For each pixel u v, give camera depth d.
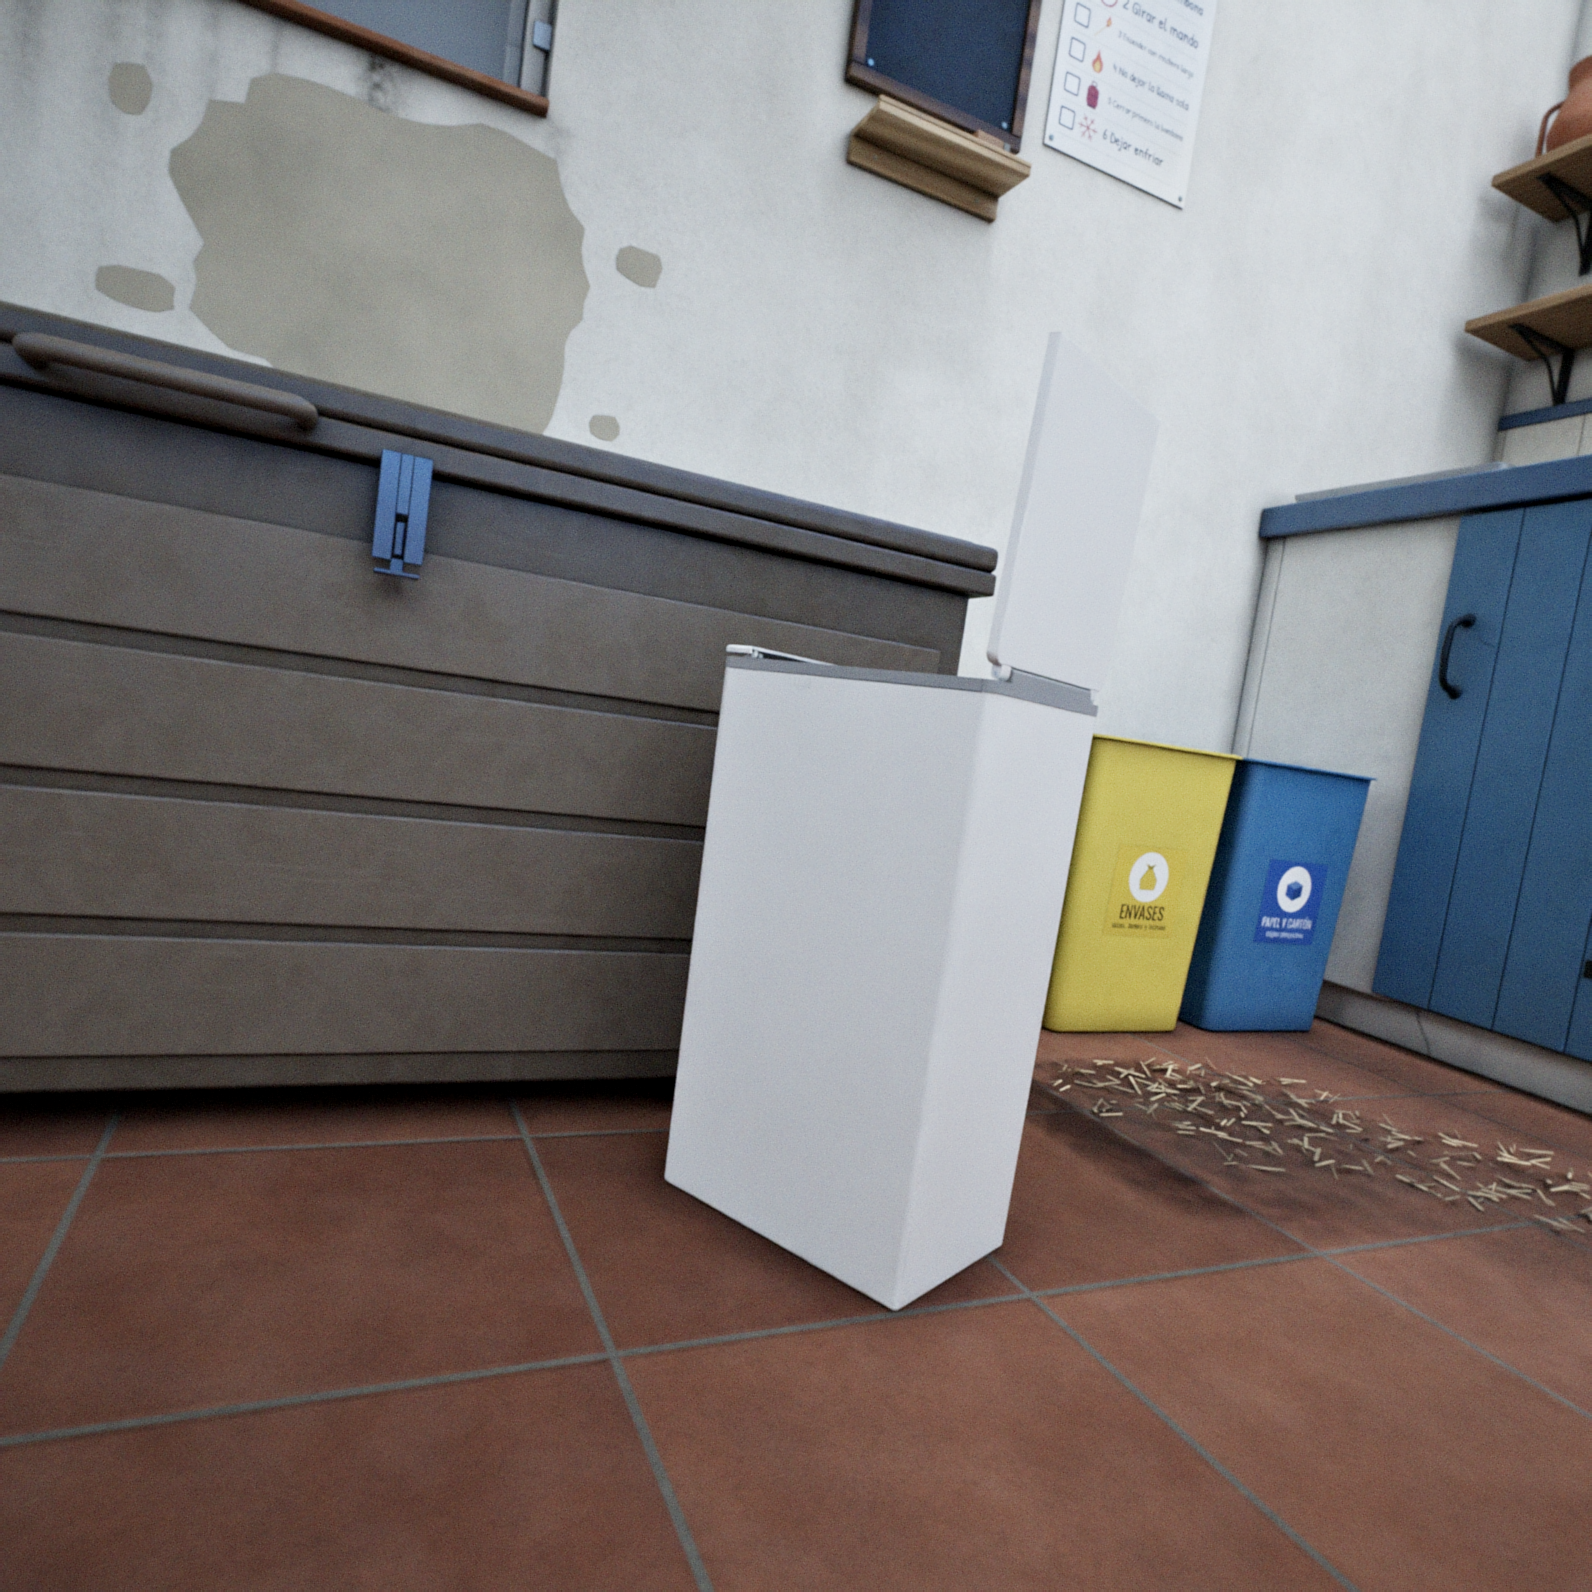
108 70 1.117
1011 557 0.619
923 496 1.603
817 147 1.458
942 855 0.649
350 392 0.753
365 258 1.242
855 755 0.694
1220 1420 0.603
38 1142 0.735
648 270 1.382
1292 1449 0.586
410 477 0.770
